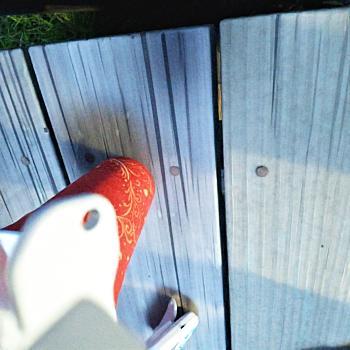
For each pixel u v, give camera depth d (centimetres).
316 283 23.3
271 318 26.5
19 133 23.5
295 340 27.1
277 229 21.8
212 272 25.5
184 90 18.5
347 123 17.1
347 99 16.5
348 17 14.7
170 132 20.1
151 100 19.3
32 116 22.4
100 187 17.2
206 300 27.4
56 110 21.6
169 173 21.7
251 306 26.4
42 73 20.4
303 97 17.0
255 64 16.8
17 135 23.7
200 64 17.5
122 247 15.6
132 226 17.2
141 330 32.4
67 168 24.0
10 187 26.8
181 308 28.9
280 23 15.6
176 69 18.0
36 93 21.6
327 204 19.8
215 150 20.2
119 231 15.7
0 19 107.2
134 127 20.6
